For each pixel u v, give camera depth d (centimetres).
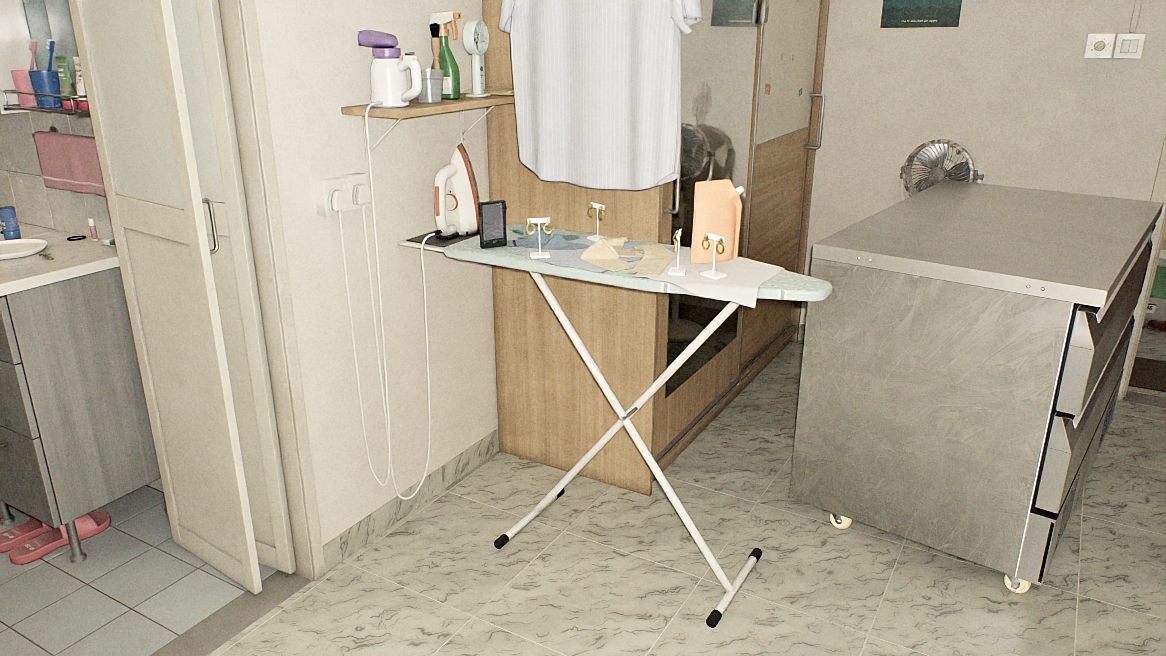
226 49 185.5
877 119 354.4
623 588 227.0
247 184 195.3
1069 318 196.4
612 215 247.0
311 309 213.0
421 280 248.0
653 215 240.1
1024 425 209.2
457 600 222.5
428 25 231.9
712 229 203.6
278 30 190.1
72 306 221.2
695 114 251.4
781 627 212.4
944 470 225.1
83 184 233.3
